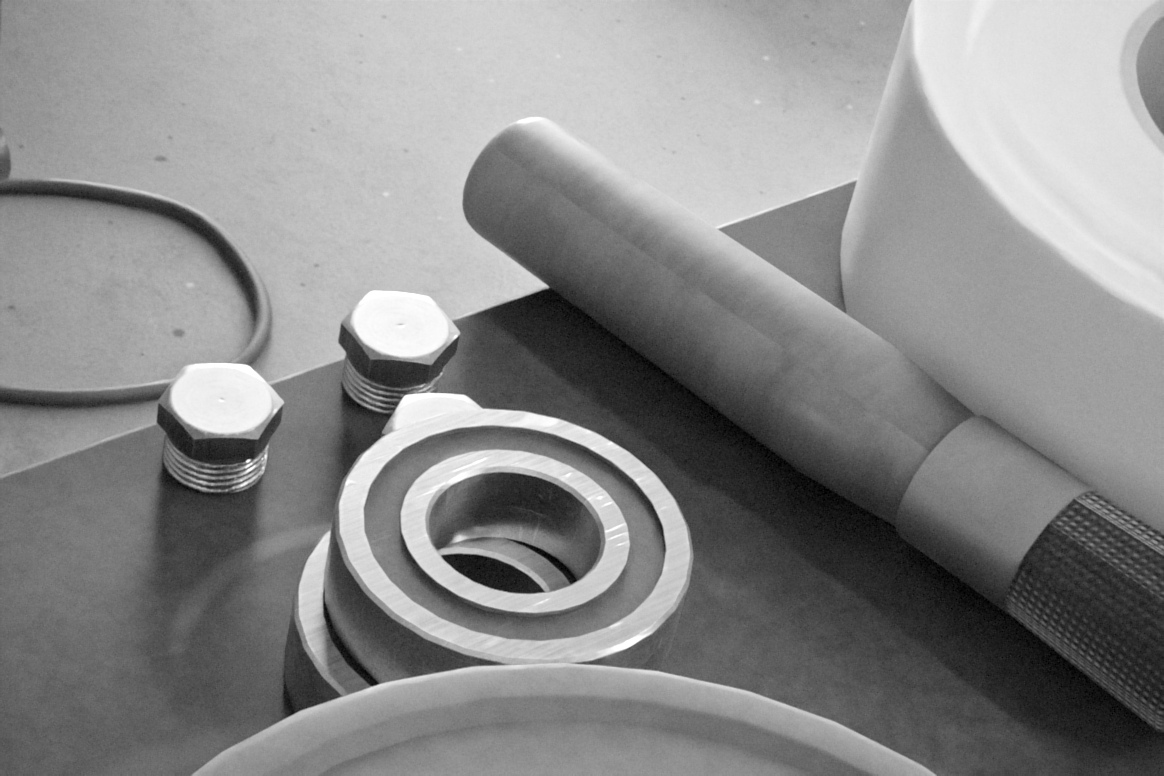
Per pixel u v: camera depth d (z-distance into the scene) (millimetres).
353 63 2074
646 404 478
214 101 2012
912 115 471
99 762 401
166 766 402
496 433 423
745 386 461
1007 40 483
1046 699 442
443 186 1982
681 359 469
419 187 1977
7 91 1980
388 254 1916
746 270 469
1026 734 435
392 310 465
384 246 1922
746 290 465
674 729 314
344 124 2017
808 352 457
